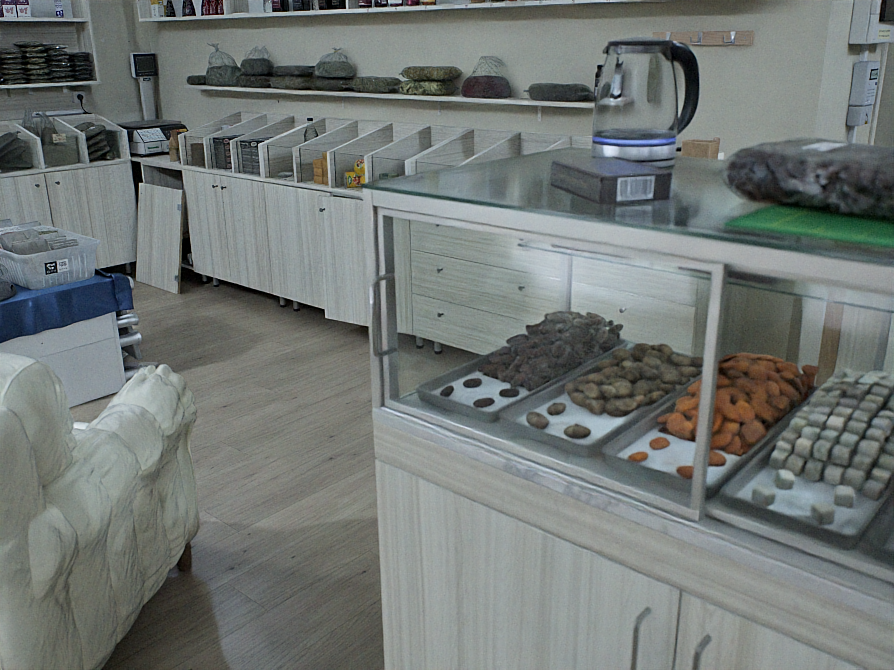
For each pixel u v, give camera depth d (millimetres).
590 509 1221
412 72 4003
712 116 3251
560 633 1326
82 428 2343
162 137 5382
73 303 3438
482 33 3859
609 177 1149
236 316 4671
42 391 1658
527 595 1353
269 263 4627
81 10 5157
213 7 4870
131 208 5333
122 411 2063
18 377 1628
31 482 1601
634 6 3344
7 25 4968
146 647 2127
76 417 3438
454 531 1431
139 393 2144
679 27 3246
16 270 3403
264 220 4556
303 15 4482
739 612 1099
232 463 3047
